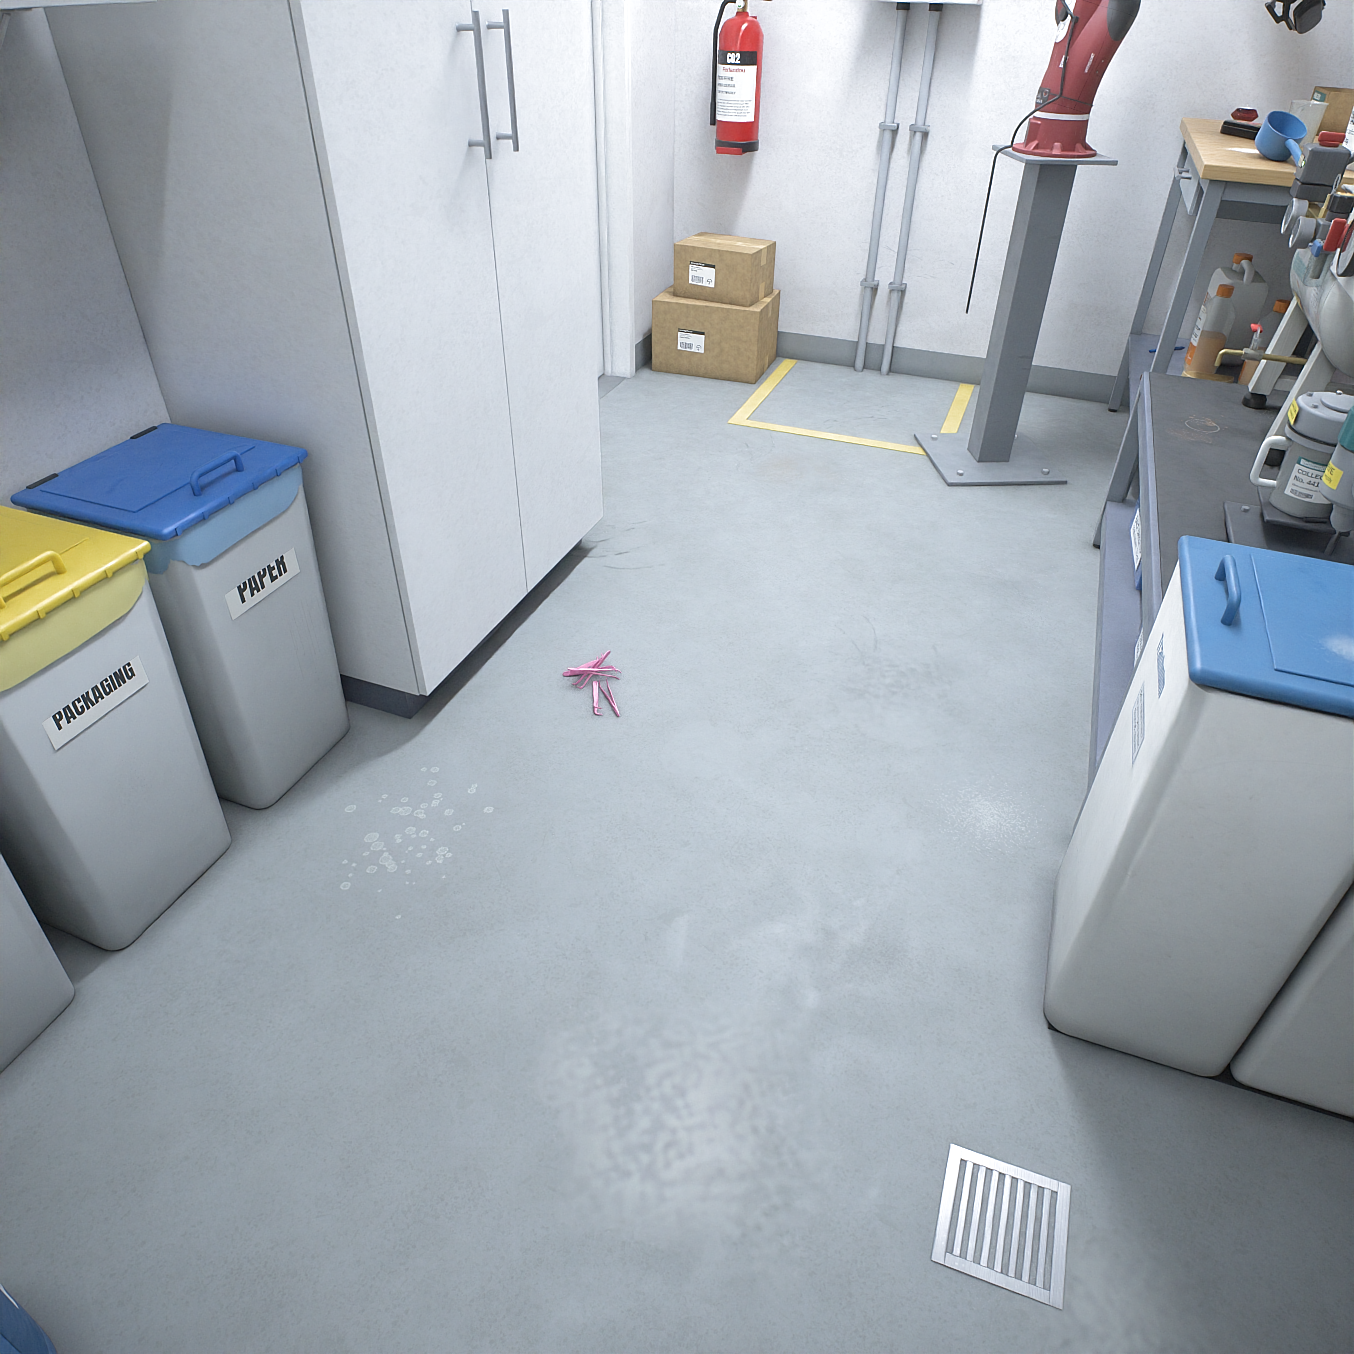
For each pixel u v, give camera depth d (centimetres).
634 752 179.0
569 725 185.2
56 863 127.6
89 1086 123.8
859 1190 114.5
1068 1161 117.3
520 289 176.1
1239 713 94.4
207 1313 102.6
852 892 152.2
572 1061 128.1
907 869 156.2
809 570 233.7
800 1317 103.3
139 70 125.7
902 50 288.9
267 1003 134.6
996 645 208.5
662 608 219.2
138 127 131.0
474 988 137.2
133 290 148.6
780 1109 122.8
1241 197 199.7
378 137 131.1
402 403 150.8
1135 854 109.6
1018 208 247.4
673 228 350.4
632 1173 116.0
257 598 149.0
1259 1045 119.5
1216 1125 121.0
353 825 163.0
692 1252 108.7
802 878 154.5
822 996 136.6
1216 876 106.6
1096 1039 129.3
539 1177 115.5
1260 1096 124.1
